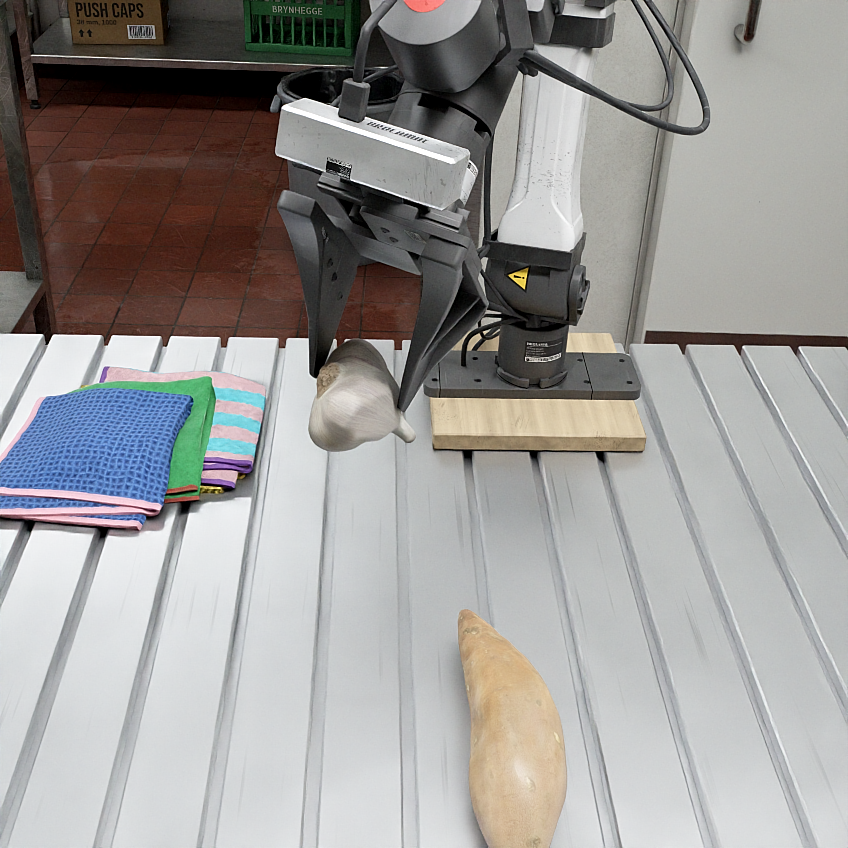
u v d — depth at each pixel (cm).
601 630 80.5
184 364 109.5
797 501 94.3
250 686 74.9
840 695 77.3
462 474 95.8
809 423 104.5
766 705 75.2
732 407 106.4
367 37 51.7
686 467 97.9
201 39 434.1
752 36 179.5
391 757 70.4
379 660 77.3
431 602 82.4
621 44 194.1
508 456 98.3
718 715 74.2
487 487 94.4
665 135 201.2
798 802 69.2
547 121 89.3
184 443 94.0
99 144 391.1
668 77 73.8
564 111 88.8
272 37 420.0
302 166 64.0
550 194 91.7
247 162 381.7
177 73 463.5
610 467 97.6
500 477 95.7
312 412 65.1
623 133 202.7
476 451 98.8
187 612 80.6
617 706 74.6
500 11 57.6
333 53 421.4
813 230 204.1
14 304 248.8
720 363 113.3
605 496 93.9
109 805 67.7
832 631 81.3
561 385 103.2
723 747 72.0
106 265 312.0
